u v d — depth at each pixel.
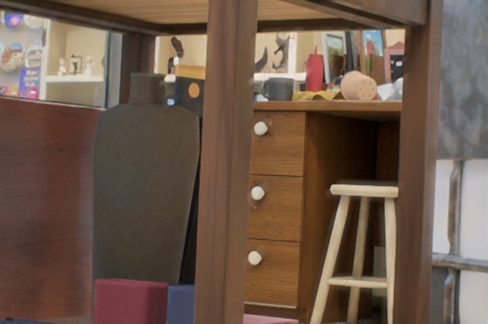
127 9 1.887
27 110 1.990
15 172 1.972
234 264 1.416
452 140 2.594
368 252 4.803
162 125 1.870
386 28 1.859
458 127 2.574
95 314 1.598
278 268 4.438
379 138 4.830
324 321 4.548
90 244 2.121
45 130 2.025
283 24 1.950
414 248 1.803
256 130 4.467
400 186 1.818
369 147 4.788
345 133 4.636
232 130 1.408
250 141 1.436
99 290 1.596
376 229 4.820
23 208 1.988
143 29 2.004
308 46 7.422
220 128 1.415
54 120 2.041
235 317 1.420
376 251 4.866
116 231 1.875
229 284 1.409
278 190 4.451
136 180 1.872
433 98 1.818
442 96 2.642
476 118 2.509
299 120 4.419
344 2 1.625
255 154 4.507
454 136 2.587
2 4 1.787
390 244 4.285
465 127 2.547
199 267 1.422
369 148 4.788
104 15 1.923
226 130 1.410
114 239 1.874
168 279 1.857
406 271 1.808
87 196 2.112
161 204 1.858
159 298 1.584
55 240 2.051
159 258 1.852
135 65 2.075
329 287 4.570
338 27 1.900
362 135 4.741
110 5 1.852
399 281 1.813
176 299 1.554
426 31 1.807
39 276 2.022
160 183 1.860
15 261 1.976
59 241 2.058
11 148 1.963
